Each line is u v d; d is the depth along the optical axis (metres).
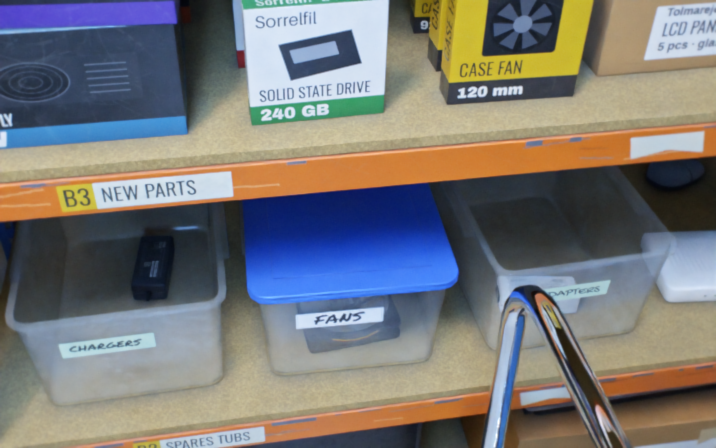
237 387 0.988
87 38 0.673
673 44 0.835
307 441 1.208
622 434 0.597
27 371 1.001
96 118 0.719
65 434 0.931
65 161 0.710
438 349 1.041
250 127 0.757
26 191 0.710
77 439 0.927
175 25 0.709
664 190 1.306
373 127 0.761
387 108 0.787
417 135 0.751
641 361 1.031
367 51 0.736
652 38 0.825
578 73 0.848
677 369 1.040
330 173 0.754
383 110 0.779
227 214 1.246
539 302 0.704
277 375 1.003
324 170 0.751
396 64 0.856
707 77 0.846
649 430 1.204
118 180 0.719
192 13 0.942
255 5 0.694
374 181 0.769
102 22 0.667
